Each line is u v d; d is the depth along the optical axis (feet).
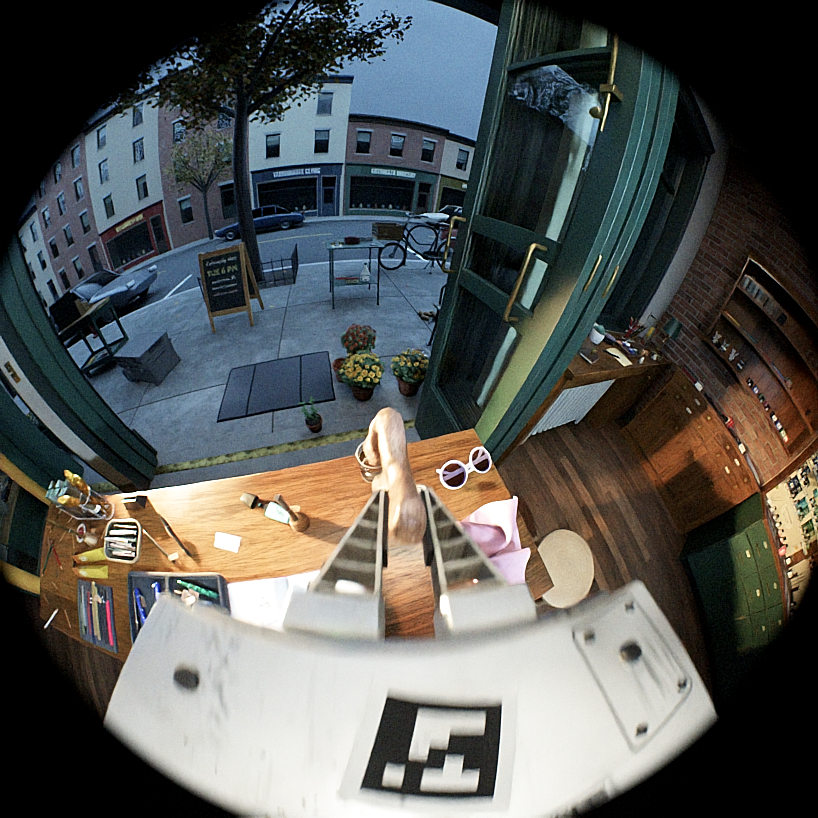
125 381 4.670
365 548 0.227
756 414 1.693
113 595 0.514
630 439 5.485
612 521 3.923
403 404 5.453
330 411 5.062
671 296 3.599
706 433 2.990
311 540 1.268
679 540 3.402
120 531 0.814
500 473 4.557
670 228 2.089
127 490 2.580
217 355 5.900
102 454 1.892
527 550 1.243
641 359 3.118
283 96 3.198
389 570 1.222
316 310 8.019
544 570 1.257
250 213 7.294
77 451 1.451
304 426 4.721
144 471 2.966
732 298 1.803
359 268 11.833
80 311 2.764
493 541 1.345
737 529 1.538
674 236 2.098
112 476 2.219
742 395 2.121
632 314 3.967
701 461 3.136
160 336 4.475
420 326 7.914
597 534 3.732
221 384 5.173
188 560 0.965
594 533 3.750
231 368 5.592
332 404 5.196
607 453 5.237
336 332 7.112
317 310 8.024
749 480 1.600
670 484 4.089
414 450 1.792
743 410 2.119
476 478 1.693
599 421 5.530
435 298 9.827
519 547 1.364
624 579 2.998
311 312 7.893
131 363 4.023
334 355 6.335
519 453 4.933
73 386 1.266
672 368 4.335
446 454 1.802
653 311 3.889
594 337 3.072
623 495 4.385
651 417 4.711
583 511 4.089
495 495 1.616
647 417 4.845
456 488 1.604
